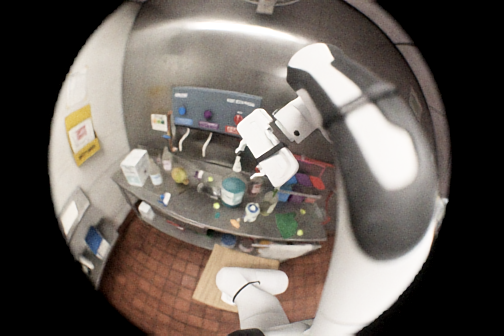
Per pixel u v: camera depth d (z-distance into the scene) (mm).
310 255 1221
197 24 395
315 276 941
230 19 389
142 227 1022
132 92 636
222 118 622
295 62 114
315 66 87
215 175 965
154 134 850
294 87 139
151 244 909
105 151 608
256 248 1051
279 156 268
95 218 404
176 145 889
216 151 884
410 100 330
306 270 1030
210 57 538
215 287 403
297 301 664
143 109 728
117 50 286
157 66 544
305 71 95
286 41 454
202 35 450
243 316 111
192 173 918
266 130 279
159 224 984
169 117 709
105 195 611
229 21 398
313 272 995
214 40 475
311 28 369
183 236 984
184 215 608
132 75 549
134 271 512
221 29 431
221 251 608
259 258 611
